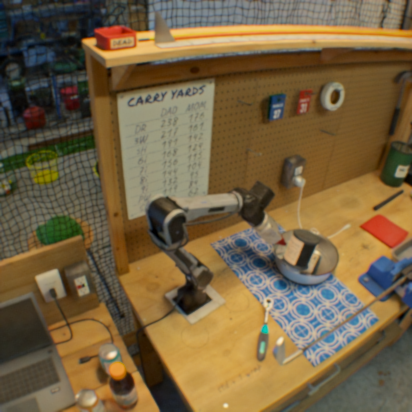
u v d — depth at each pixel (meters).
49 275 1.003
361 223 1.445
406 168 1.607
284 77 1.091
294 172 1.320
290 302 1.108
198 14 2.859
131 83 0.807
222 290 1.140
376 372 1.817
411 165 2.086
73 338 1.118
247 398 0.857
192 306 1.066
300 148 1.338
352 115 1.403
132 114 0.888
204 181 1.162
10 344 0.984
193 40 0.724
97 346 1.104
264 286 1.155
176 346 0.970
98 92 0.776
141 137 0.942
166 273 1.182
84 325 1.163
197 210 0.833
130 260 1.190
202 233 1.312
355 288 1.166
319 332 1.020
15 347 0.998
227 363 0.937
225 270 1.208
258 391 0.874
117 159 0.944
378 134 1.604
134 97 0.864
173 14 3.197
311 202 1.540
